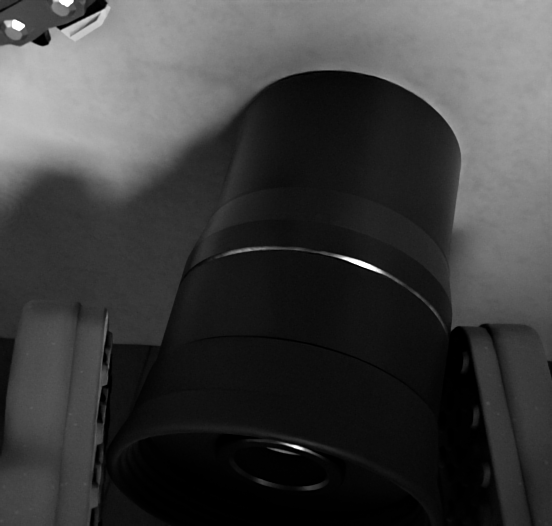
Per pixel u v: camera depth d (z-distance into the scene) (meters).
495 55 0.134
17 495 0.110
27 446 0.115
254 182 0.135
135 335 0.215
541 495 0.118
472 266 0.173
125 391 1.034
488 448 0.123
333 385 0.114
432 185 0.138
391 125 0.138
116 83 0.154
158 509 0.136
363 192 0.131
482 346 0.134
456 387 0.136
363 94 0.139
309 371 0.114
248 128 0.145
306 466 0.133
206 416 0.111
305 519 0.140
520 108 0.141
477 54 0.135
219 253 0.128
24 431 0.117
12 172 0.177
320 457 0.122
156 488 0.134
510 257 0.169
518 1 0.126
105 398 0.129
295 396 0.112
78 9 0.136
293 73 0.145
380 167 0.134
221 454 0.127
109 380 0.134
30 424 0.117
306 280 0.121
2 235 0.194
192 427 0.111
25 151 0.172
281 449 0.122
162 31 0.143
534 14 0.127
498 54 0.134
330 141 0.135
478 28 0.131
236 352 0.116
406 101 0.141
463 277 0.176
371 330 0.120
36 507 0.109
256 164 0.137
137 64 0.149
